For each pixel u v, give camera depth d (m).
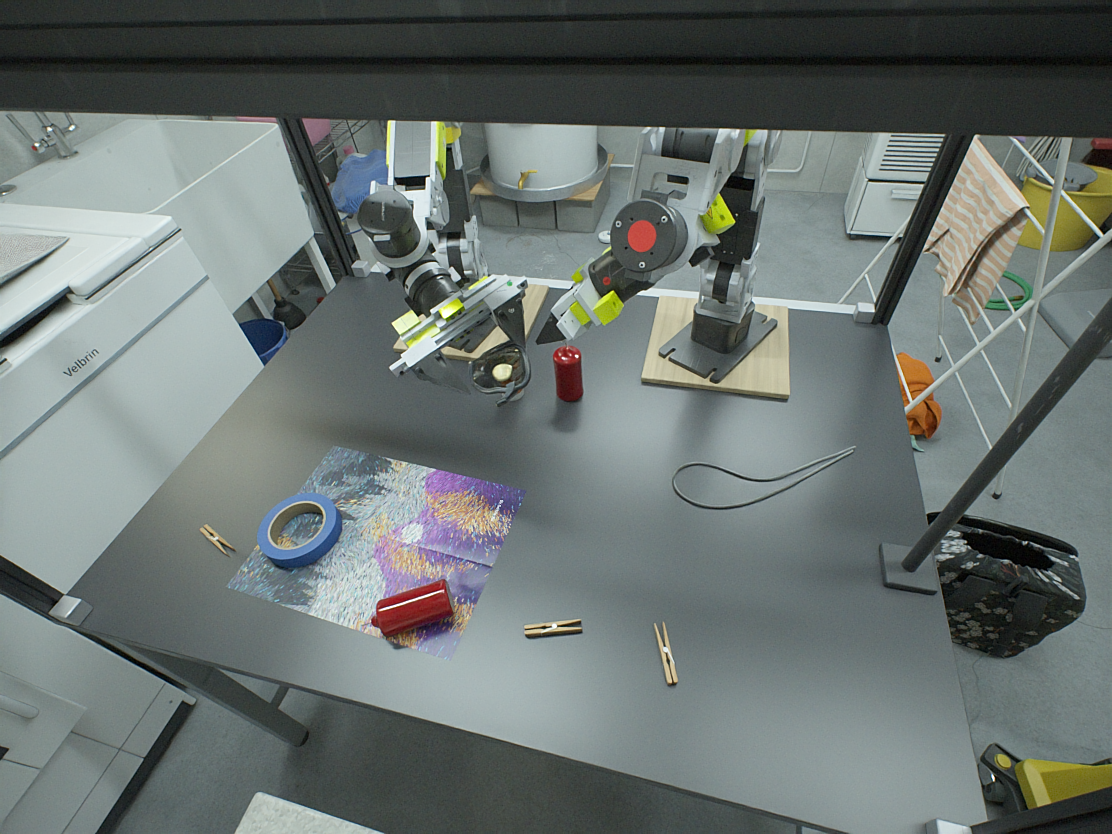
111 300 1.089
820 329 1.060
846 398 0.939
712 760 0.603
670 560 0.763
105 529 1.144
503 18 0.109
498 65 0.116
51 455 1.026
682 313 1.101
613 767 0.605
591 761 0.610
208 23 0.123
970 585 1.180
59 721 1.031
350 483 0.888
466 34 0.118
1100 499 1.615
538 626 0.703
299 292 2.612
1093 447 1.737
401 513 0.843
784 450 0.875
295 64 0.126
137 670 1.206
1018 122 0.100
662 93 0.111
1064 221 2.330
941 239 1.475
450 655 0.697
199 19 0.122
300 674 0.694
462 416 0.971
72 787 1.104
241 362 1.421
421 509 0.846
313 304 2.539
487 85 0.118
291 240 1.790
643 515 0.813
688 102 0.111
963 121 0.102
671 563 0.760
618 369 1.024
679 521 0.803
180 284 1.226
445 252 0.982
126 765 1.214
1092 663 1.327
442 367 0.677
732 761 0.601
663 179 3.070
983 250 1.341
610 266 0.594
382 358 1.089
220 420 1.004
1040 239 2.416
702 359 0.994
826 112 0.106
